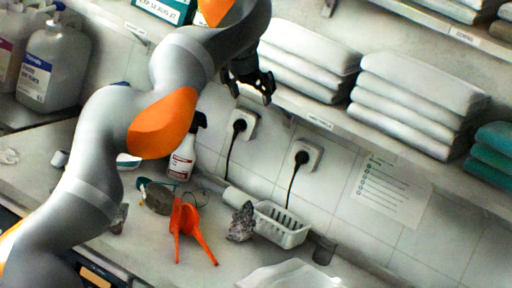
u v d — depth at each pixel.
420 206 3.128
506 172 2.756
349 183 3.237
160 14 3.254
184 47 2.470
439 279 3.148
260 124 3.359
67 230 2.328
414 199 3.134
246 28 2.531
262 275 3.015
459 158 2.901
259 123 3.356
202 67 2.477
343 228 3.281
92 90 3.686
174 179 3.406
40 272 2.270
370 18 3.099
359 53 3.047
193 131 3.343
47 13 3.719
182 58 2.455
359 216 3.243
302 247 3.240
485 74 2.954
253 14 2.537
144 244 3.006
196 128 3.346
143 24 3.182
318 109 2.945
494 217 3.015
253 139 3.377
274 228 3.202
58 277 2.277
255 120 3.328
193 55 2.467
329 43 3.044
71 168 2.371
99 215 2.337
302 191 3.330
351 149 3.209
